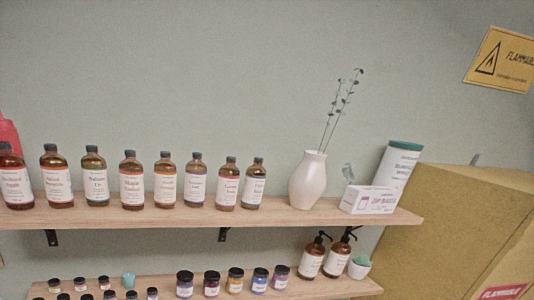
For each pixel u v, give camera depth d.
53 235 0.882
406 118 0.990
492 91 1.022
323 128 0.929
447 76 0.943
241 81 0.787
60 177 0.666
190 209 0.806
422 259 1.119
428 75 0.924
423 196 1.095
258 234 1.101
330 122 0.924
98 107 0.732
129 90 0.730
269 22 0.728
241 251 1.125
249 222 0.804
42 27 0.623
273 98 0.835
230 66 0.760
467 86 0.984
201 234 1.031
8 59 0.637
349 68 0.845
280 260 1.210
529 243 0.877
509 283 0.990
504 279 0.964
